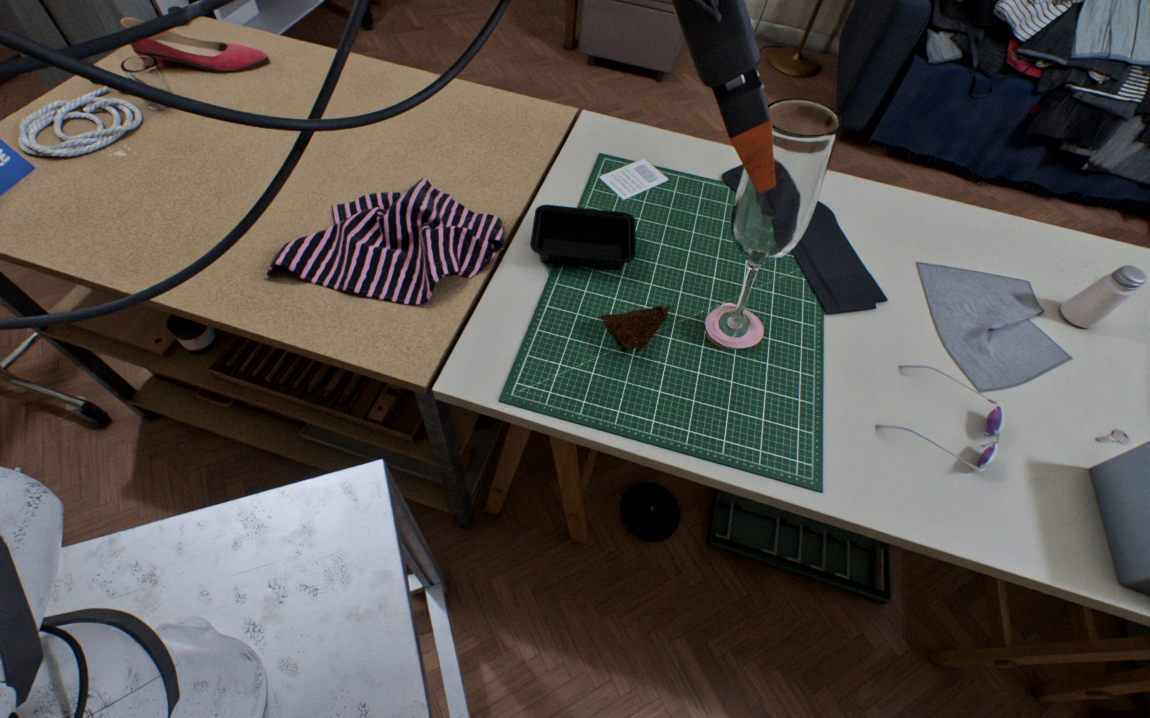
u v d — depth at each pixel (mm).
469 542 1375
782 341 849
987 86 2086
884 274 954
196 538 656
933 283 948
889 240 1006
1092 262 1012
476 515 1415
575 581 1341
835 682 1257
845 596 1367
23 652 308
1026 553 688
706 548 1409
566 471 1048
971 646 1322
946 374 839
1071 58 1955
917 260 981
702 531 1434
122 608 609
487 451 1396
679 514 1442
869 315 897
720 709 1211
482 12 2953
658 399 773
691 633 1293
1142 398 841
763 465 727
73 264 838
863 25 2383
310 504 689
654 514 1428
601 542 1399
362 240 876
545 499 1452
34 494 340
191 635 541
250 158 1007
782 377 810
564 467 1036
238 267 858
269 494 692
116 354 1140
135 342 1139
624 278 900
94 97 1045
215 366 1118
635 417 754
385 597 634
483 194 997
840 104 2365
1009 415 805
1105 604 664
